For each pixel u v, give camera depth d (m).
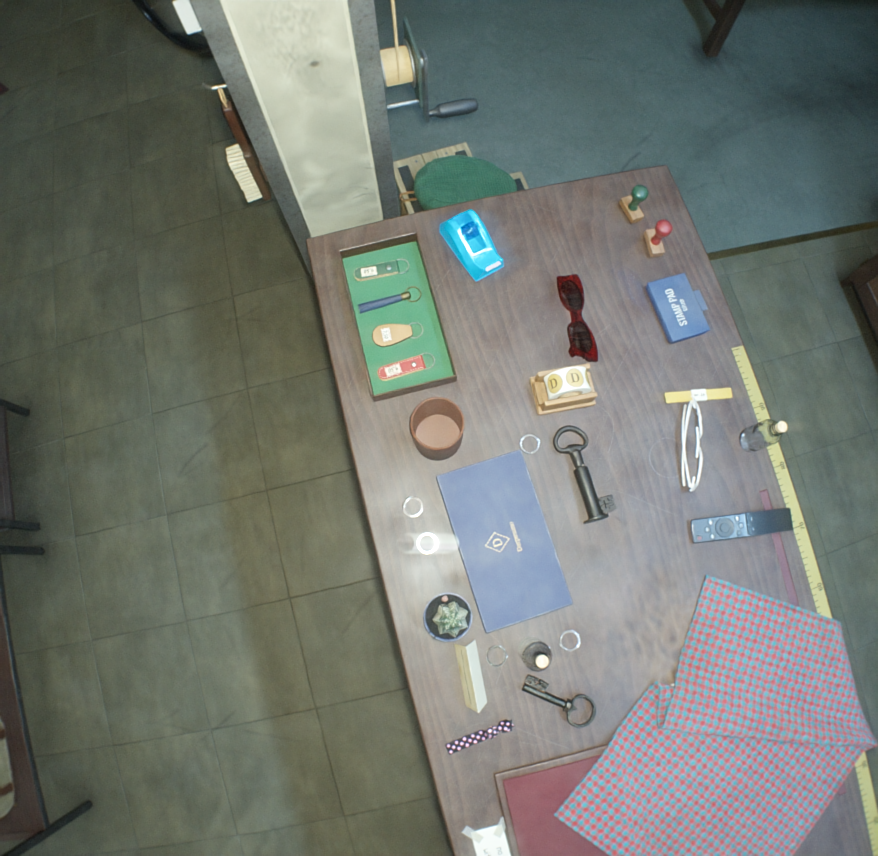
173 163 2.065
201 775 1.581
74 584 1.710
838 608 1.684
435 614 0.776
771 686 0.787
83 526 1.753
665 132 2.091
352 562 1.733
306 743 1.608
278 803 1.564
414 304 0.926
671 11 2.253
